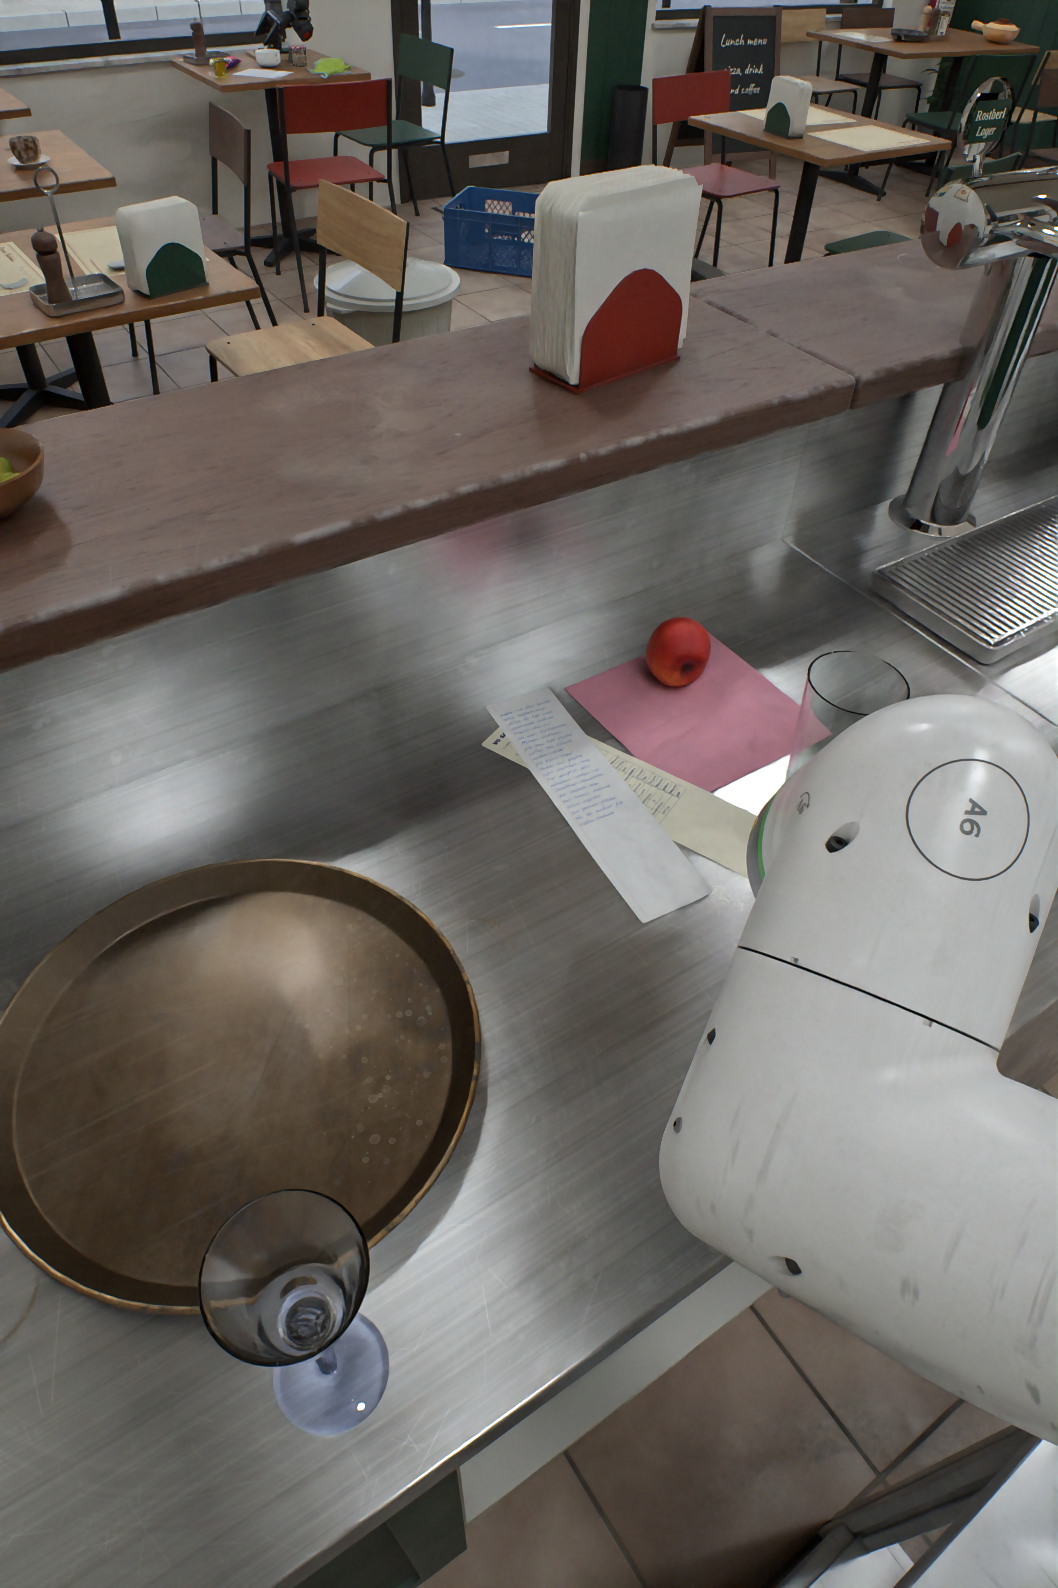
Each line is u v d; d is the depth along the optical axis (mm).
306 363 961
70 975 705
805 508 1163
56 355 3643
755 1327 1376
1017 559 1116
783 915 356
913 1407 1309
